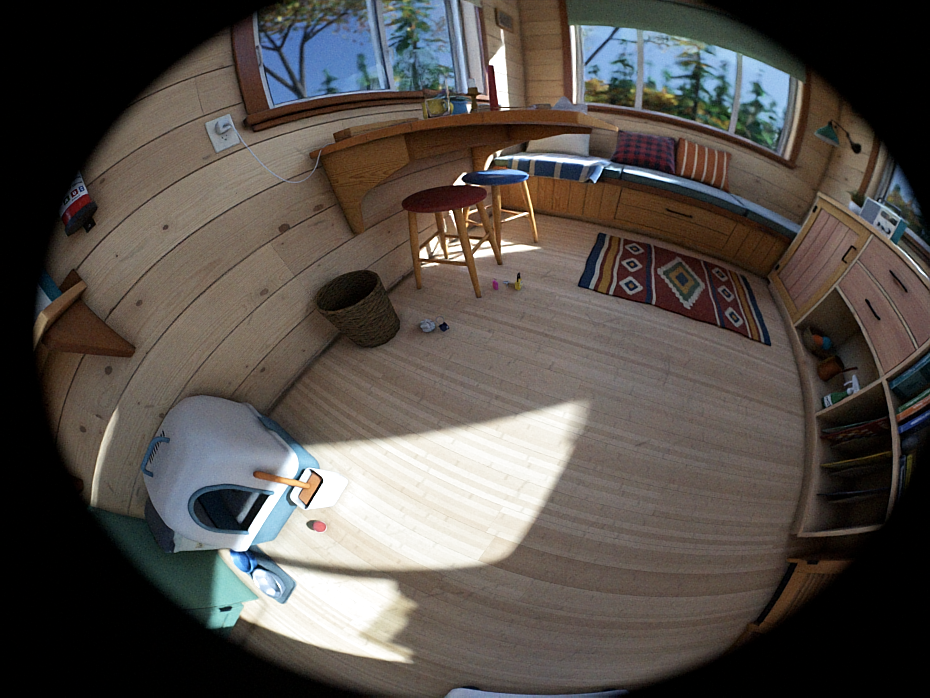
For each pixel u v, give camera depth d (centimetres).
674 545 35.3
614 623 19.7
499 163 128.6
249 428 43.8
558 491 52.5
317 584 29.0
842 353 49.7
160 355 30.7
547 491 52.8
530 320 91.7
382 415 69.7
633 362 76.5
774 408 55.4
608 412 66.1
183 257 31.1
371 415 69.7
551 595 31.0
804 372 58.0
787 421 50.4
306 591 25.7
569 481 54.0
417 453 61.6
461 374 78.3
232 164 29.8
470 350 84.3
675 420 61.3
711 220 99.1
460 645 17.7
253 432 43.5
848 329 44.6
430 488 54.8
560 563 38.1
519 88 103.0
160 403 30.4
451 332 90.1
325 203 62.5
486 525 47.4
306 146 44.3
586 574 34.6
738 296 94.8
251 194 40.1
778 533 23.3
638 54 51.9
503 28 47.6
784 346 72.0
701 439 55.6
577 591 31.0
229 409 44.4
